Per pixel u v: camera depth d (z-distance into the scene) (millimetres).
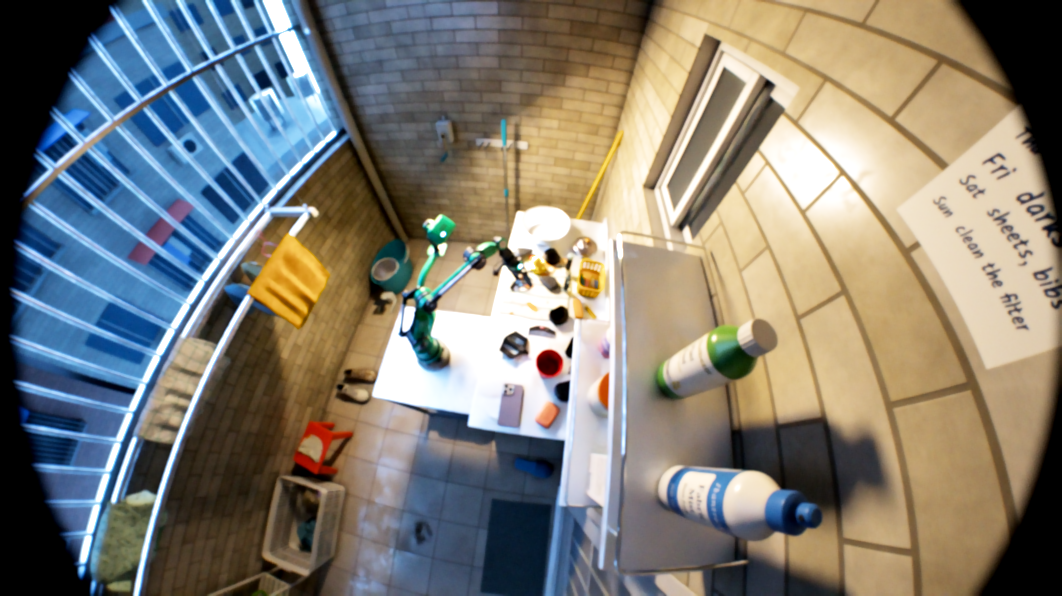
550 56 1042
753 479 170
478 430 1663
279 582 913
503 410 926
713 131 523
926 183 108
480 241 2394
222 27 531
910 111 108
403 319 837
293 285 858
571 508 1200
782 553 184
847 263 185
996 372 64
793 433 221
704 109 551
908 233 127
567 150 1512
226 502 827
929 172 104
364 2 800
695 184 597
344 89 1191
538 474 1506
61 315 293
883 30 106
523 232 1354
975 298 80
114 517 295
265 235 1041
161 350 633
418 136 1495
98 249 386
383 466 1495
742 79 400
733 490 172
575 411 627
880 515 113
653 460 299
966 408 78
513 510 1436
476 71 1132
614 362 360
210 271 823
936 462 88
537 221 1380
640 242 832
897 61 105
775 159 279
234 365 942
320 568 1129
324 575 1112
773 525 134
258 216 1016
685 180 668
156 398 488
